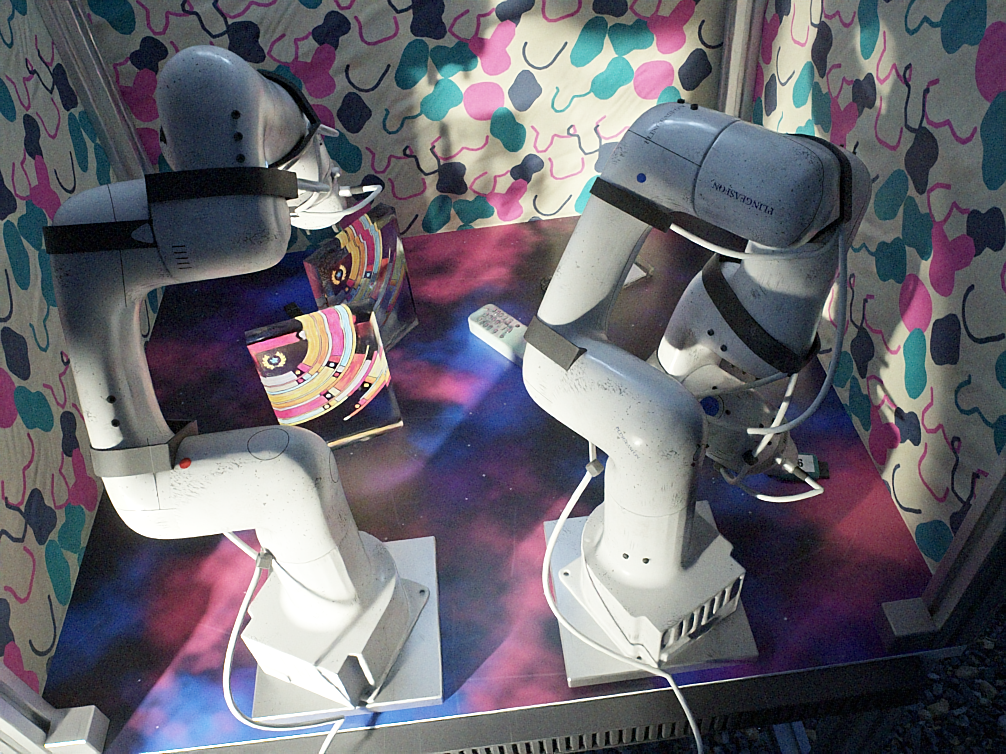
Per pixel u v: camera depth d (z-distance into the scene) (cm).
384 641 76.2
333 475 64.7
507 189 127.2
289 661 73.4
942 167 71.3
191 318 122.0
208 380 112.1
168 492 61.2
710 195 60.2
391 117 116.9
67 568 89.5
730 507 90.2
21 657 79.0
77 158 104.0
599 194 64.7
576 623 80.3
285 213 60.4
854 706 77.7
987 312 67.5
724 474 80.8
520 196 128.3
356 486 96.9
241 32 106.4
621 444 63.3
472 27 108.9
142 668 82.7
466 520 92.1
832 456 93.8
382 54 110.4
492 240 129.0
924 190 74.7
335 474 65.2
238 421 106.1
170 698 80.2
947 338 74.1
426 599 83.1
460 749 74.7
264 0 103.9
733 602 77.7
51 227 56.6
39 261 91.9
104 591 89.6
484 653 80.8
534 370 68.0
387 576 77.2
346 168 122.0
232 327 119.6
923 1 70.6
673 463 62.3
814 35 93.2
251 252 58.5
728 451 73.6
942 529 79.2
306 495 62.6
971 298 69.6
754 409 72.8
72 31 100.4
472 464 97.7
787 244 59.0
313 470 62.6
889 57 77.6
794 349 69.1
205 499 61.3
